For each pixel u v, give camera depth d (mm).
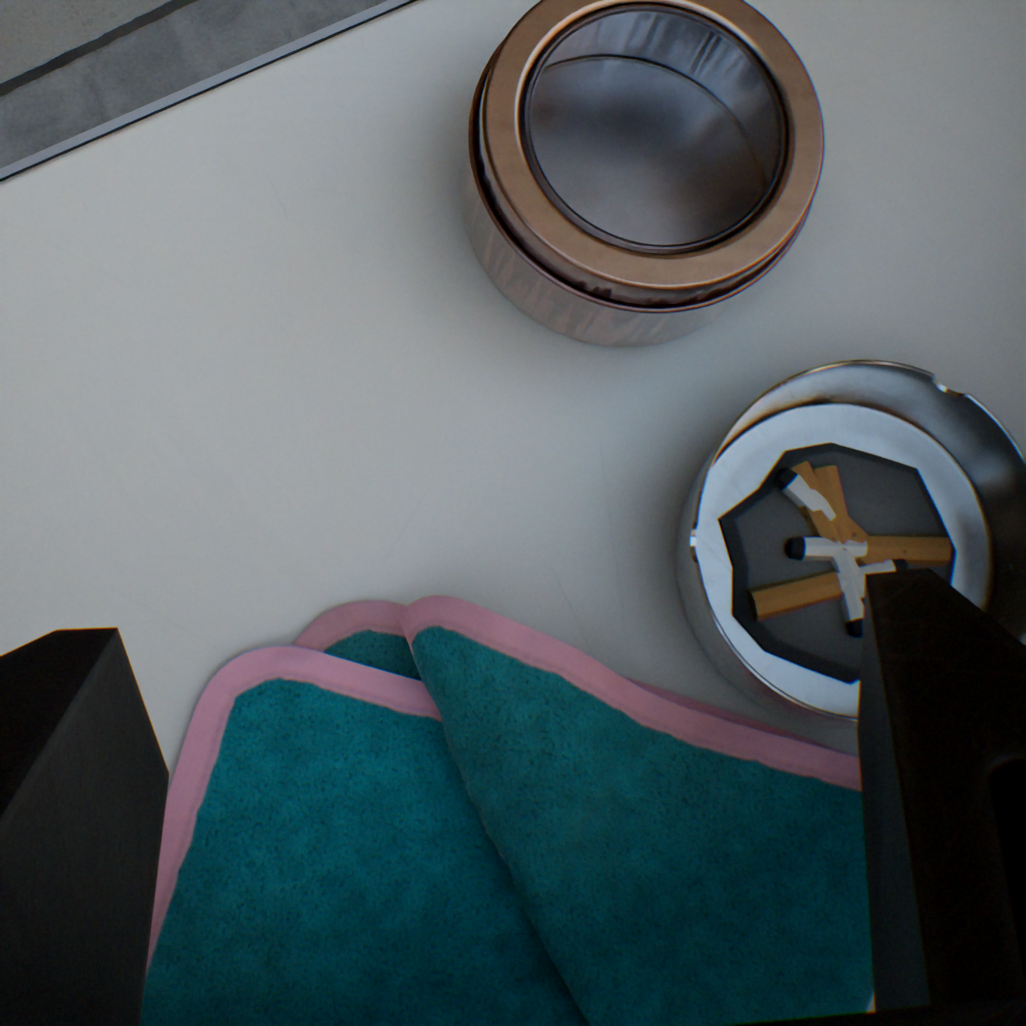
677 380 492
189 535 477
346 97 517
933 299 501
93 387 489
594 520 480
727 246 452
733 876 442
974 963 97
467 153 499
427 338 495
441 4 527
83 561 474
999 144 517
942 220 509
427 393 490
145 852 130
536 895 429
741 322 498
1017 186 513
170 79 1322
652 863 442
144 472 482
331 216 506
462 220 506
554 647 445
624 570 475
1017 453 457
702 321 489
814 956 435
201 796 452
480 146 466
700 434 488
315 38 524
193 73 1324
